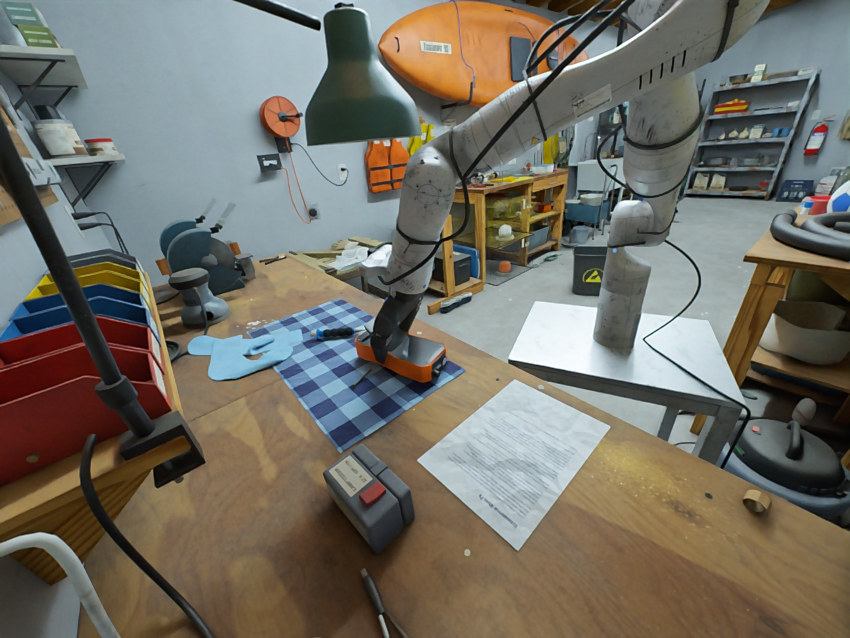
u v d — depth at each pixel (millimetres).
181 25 1777
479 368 639
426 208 423
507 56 3029
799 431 1045
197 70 1873
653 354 758
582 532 364
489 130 377
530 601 315
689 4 287
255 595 339
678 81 409
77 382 295
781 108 4809
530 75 3235
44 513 269
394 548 367
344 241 2584
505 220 3664
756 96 5228
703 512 371
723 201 5501
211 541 391
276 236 2423
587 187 4544
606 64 324
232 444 523
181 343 838
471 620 306
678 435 1528
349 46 361
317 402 592
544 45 3202
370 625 309
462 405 554
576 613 304
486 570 340
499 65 2995
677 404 665
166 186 1943
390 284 522
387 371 653
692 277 3013
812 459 1008
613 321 763
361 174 2693
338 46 362
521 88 362
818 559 324
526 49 3121
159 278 2058
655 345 788
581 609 306
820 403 1619
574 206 4237
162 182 1926
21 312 481
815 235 732
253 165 2191
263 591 341
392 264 513
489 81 2957
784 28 4788
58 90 1582
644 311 2551
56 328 401
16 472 287
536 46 378
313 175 2455
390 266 518
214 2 1831
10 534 260
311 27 356
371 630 306
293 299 1030
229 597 339
